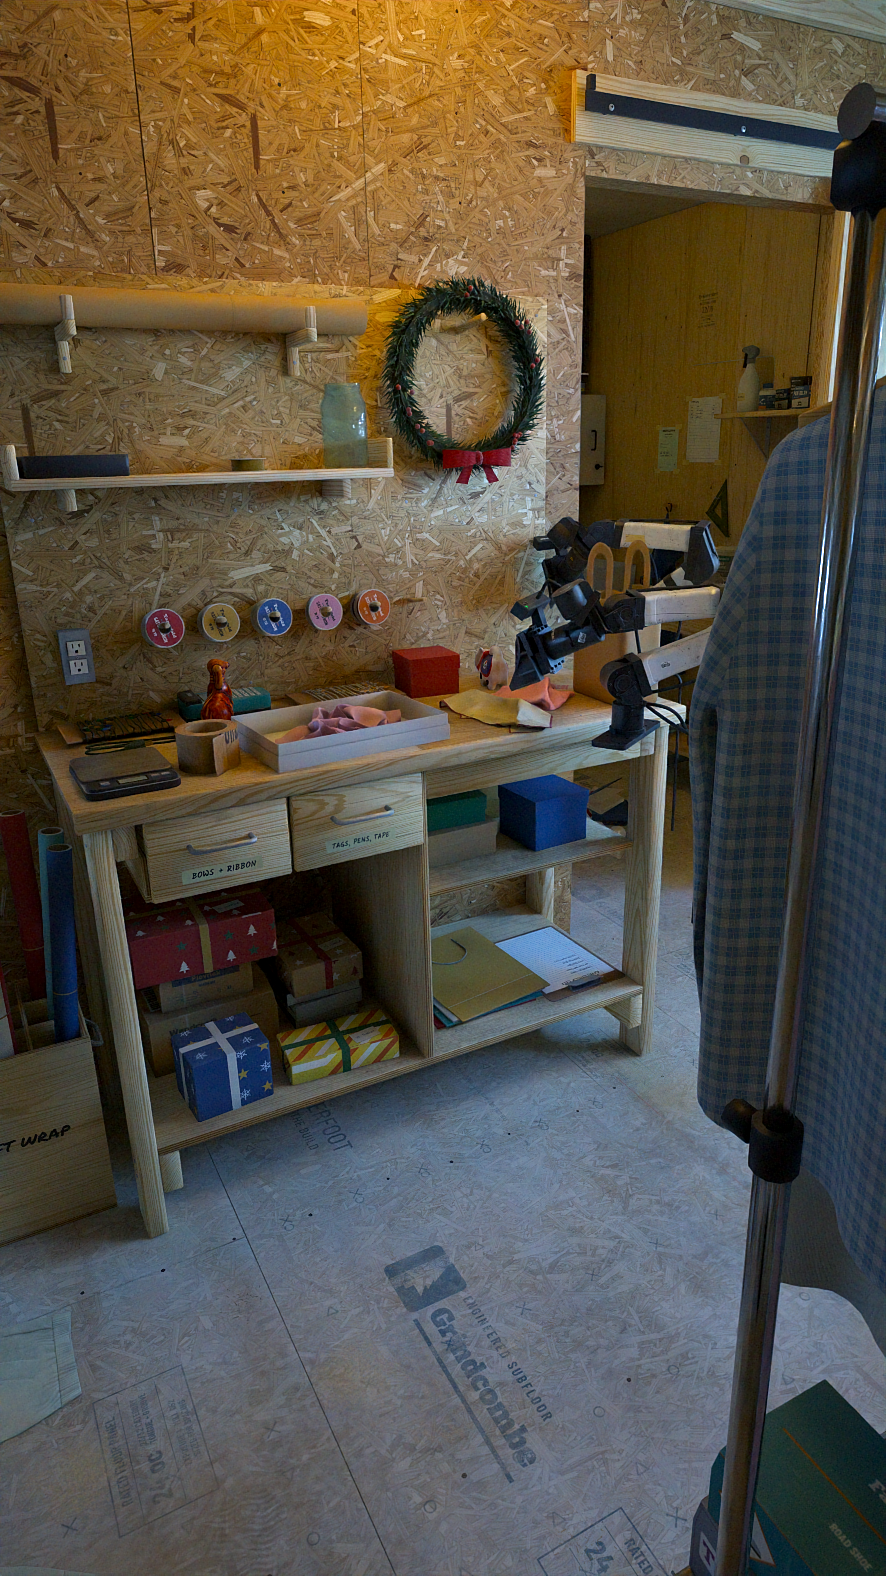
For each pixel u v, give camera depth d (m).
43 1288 1.786
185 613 2.108
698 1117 2.197
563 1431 1.504
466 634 2.452
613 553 5.171
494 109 2.147
